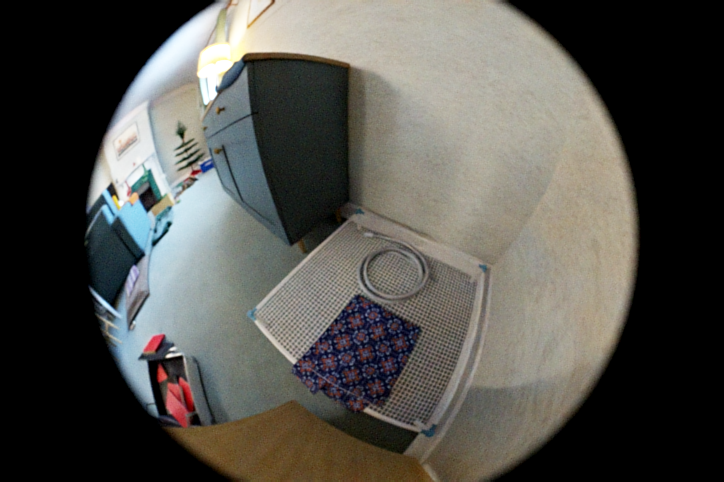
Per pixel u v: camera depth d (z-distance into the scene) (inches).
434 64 9.73
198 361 10.49
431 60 9.47
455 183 18.95
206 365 10.72
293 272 19.69
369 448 5.27
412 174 22.02
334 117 18.32
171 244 26.87
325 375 10.81
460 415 6.97
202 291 19.74
